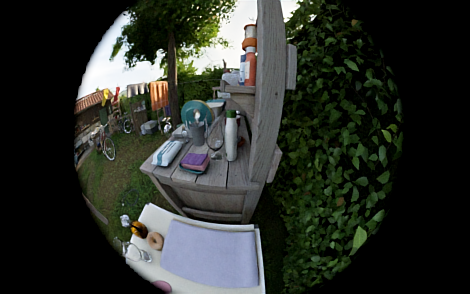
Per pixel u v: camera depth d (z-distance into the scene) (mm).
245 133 667
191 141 539
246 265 115
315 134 465
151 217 202
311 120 481
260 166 277
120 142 1715
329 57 167
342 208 147
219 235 217
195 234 203
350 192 188
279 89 184
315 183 389
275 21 106
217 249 168
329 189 260
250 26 290
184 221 251
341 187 264
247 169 364
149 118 3151
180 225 218
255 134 242
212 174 332
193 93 2771
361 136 166
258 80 199
